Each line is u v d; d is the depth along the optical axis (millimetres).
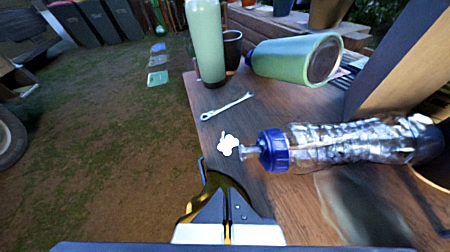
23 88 1499
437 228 150
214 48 301
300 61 231
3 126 1295
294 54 241
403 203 168
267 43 319
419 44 147
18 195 1089
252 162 225
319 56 228
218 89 376
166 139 1295
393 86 180
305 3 1529
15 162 1294
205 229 67
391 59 181
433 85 161
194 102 349
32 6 3072
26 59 2631
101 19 3360
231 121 291
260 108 308
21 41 2645
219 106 328
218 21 274
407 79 169
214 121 296
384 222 158
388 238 148
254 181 204
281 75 286
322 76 252
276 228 67
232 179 208
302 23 864
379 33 2285
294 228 163
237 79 400
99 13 3275
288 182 198
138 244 52
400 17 198
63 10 3083
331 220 165
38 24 3063
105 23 3433
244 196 190
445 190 169
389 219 159
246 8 1347
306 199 182
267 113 295
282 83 362
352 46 651
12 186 1150
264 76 362
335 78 339
